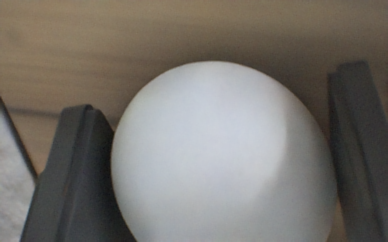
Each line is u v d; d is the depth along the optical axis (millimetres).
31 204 89
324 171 84
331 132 94
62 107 126
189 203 75
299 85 104
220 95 78
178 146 75
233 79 82
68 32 105
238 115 76
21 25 106
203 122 76
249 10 92
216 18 95
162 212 77
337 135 83
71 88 119
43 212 77
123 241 97
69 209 77
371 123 72
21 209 177
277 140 77
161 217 78
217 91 79
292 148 78
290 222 78
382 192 64
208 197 74
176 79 83
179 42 101
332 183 87
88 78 115
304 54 98
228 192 74
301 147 80
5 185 165
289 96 86
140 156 78
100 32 103
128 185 81
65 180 80
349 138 73
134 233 87
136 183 79
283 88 88
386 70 97
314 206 81
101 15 100
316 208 82
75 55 110
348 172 74
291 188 77
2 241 205
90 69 113
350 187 74
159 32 100
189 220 76
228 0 91
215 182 74
